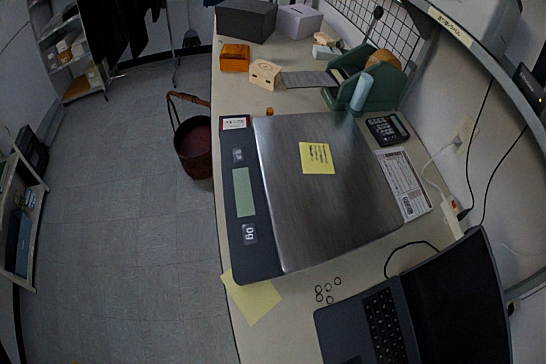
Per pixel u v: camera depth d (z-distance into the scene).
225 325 0.896
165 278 0.960
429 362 0.226
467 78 0.441
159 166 1.376
